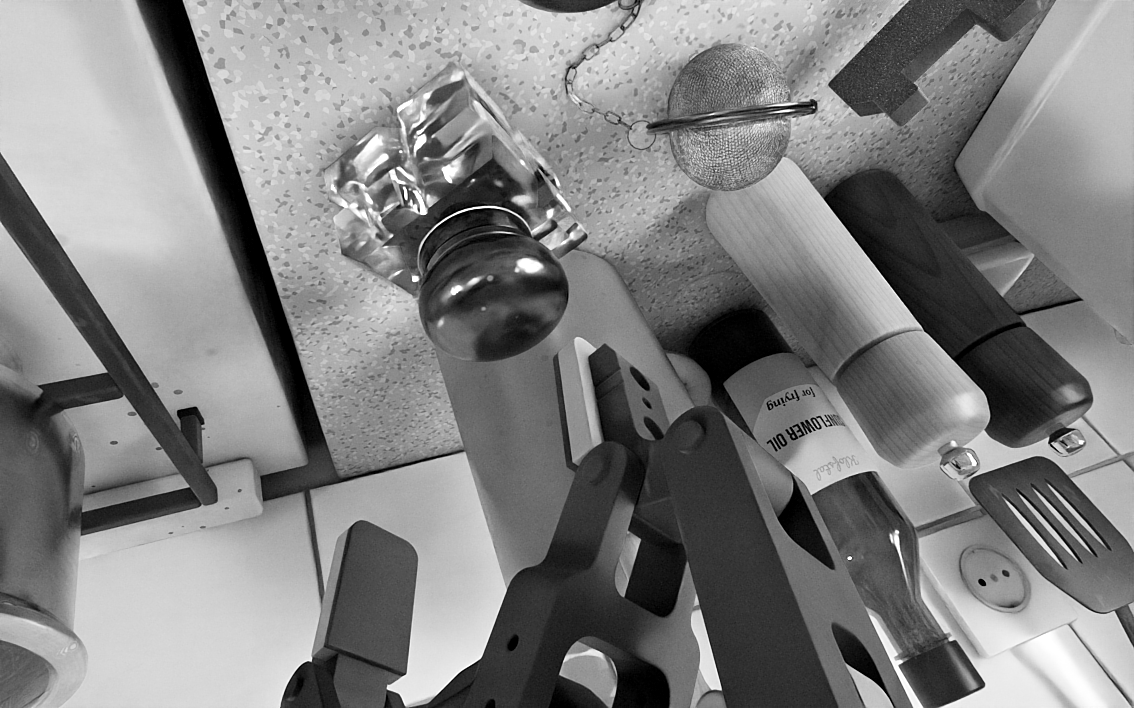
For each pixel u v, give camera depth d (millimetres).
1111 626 442
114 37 212
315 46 228
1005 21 252
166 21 256
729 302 443
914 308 345
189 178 257
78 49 211
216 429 377
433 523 435
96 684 358
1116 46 306
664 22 266
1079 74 323
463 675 112
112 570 395
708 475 94
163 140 242
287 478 452
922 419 260
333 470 459
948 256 343
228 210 312
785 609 75
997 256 423
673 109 272
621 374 133
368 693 151
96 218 256
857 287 293
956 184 425
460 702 107
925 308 340
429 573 415
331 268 306
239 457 405
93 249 266
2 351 285
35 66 211
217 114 347
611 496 107
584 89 277
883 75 282
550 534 263
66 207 249
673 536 115
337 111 249
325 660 154
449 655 387
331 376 365
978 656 420
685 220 364
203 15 209
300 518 427
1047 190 352
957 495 492
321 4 218
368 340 353
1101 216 330
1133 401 571
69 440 264
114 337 258
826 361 299
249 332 329
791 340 515
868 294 291
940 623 430
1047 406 297
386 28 231
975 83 356
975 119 380
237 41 218
